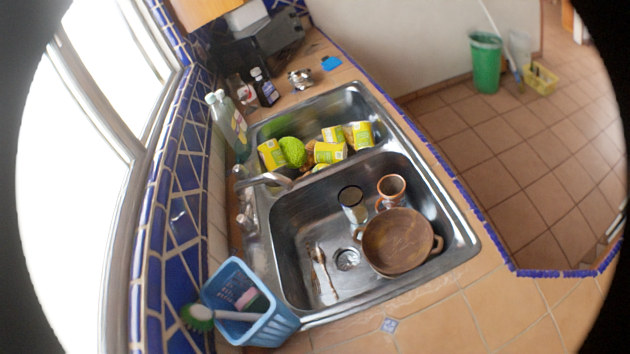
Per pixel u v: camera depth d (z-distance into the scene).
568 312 0.357
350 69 1.186
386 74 2.121
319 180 0.836
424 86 2.284
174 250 0.517
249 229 0.741
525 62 1.988
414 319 0.510
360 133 1.011
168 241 0.508
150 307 0.361
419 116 2.203
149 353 0.300
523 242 1.298
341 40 1.836
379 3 1.675
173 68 1.007
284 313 0.490
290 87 1.243
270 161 0.984
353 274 0.791
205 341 0.461
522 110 1.880
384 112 0.925
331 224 0.922
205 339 0.465
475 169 1.723
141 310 0.346
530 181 1.502
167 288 0.436
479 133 1.894
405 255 0.750
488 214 1.501
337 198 0.901
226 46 1.240
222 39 1.316
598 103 1.568
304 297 0.756
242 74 1.373
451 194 0.662
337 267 0.828
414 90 2.292
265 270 0.694
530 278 0.456
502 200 1.514
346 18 1.720
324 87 1.150
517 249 1.292
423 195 0.764
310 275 0.830
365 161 0.830
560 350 0.314
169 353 0.345
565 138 1.556
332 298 0.762
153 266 0.418
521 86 1.992
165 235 0.508
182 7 0.909
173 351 0.357
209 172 0.859
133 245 0.442
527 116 1.825
